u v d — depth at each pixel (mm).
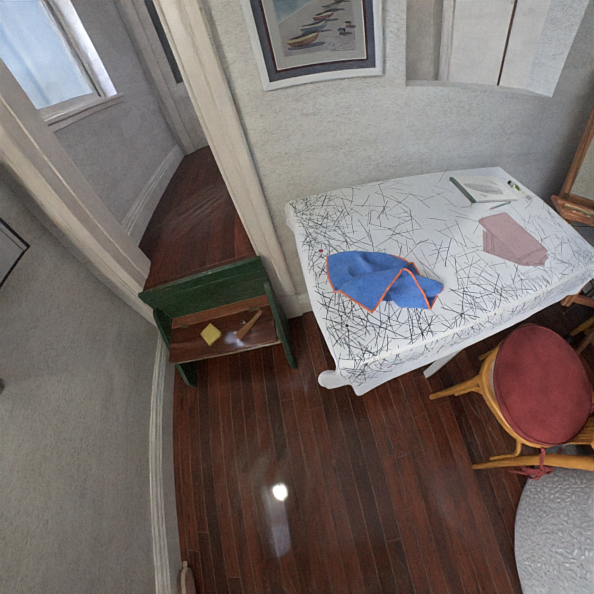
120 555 424
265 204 766
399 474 772
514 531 469
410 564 517
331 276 508
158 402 1036
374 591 475
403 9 342
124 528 504
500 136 651
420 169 765
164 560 548
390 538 606
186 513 769
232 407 1096
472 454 732
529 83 550
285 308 1266
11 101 313
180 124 1885
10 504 244
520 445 459
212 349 1004
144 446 826
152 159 1524
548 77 464
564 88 455
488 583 383
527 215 512
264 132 595
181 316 1216
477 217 541
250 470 891
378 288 448
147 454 820
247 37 382
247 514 759
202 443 993
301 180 745
